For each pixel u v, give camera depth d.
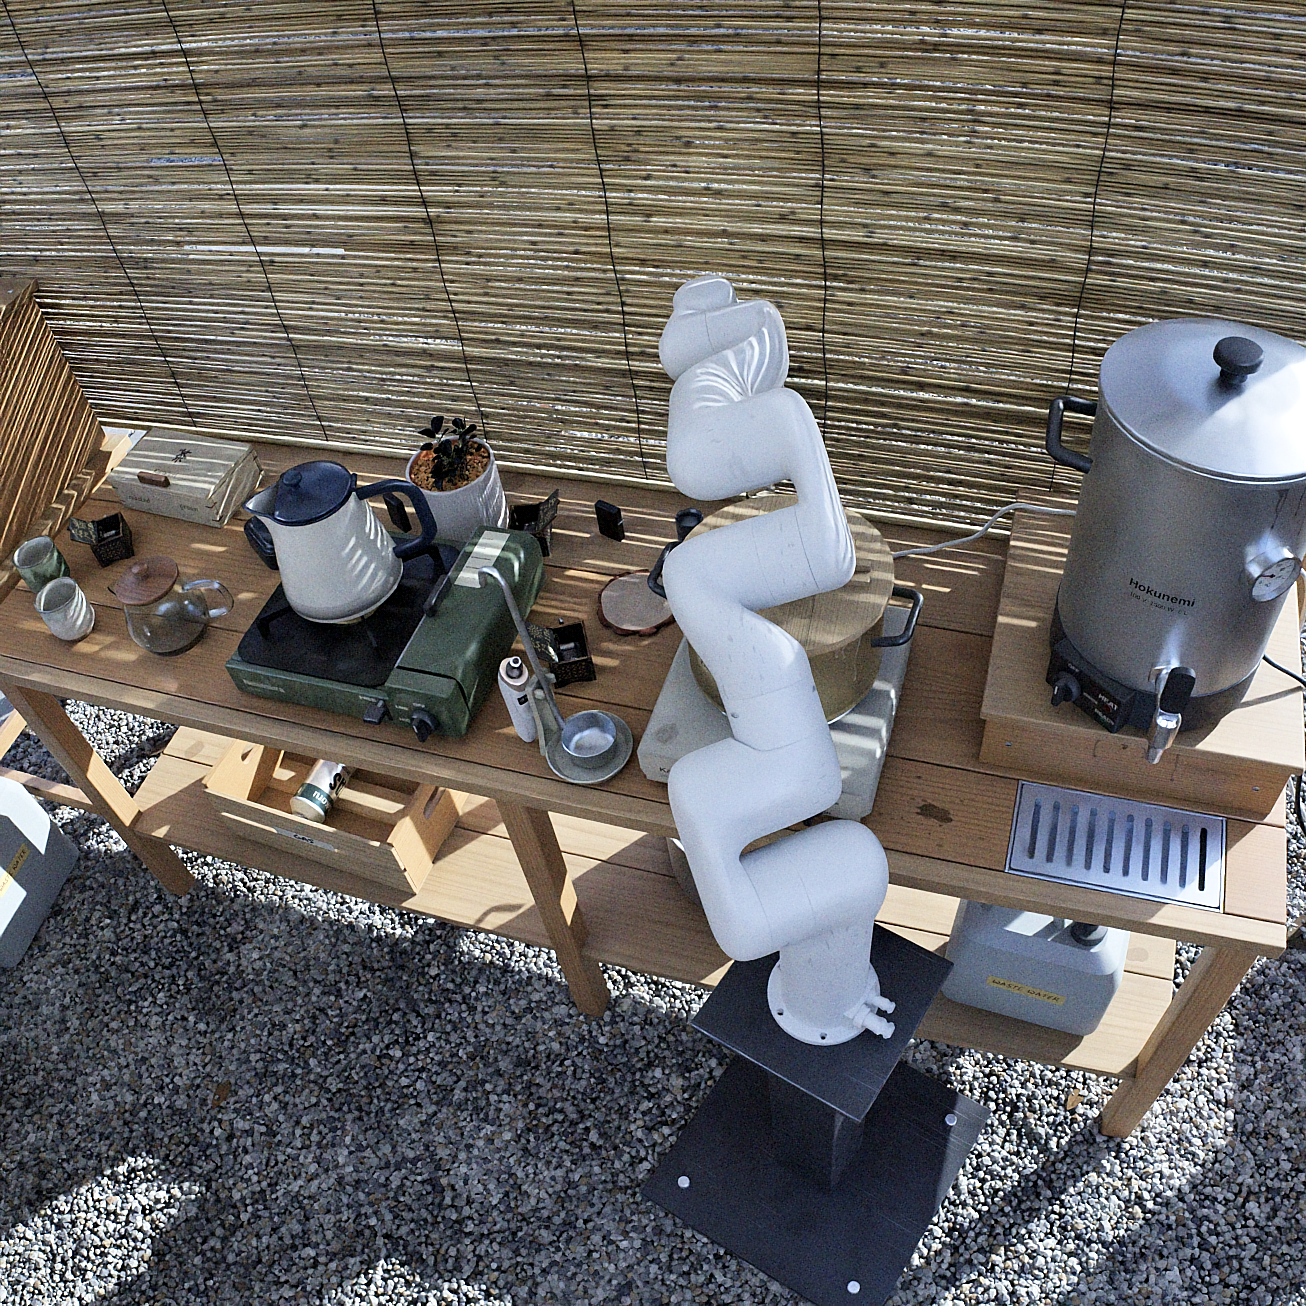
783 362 1.216
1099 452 1.035
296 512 1.325
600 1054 1.926
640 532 1.627
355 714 1.438
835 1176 1.666
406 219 1.433
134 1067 1.957
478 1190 1.778
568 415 1.622
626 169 1.289
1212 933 1.160
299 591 1.398
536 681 1.308
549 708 1.358
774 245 1.314
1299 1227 1.601
